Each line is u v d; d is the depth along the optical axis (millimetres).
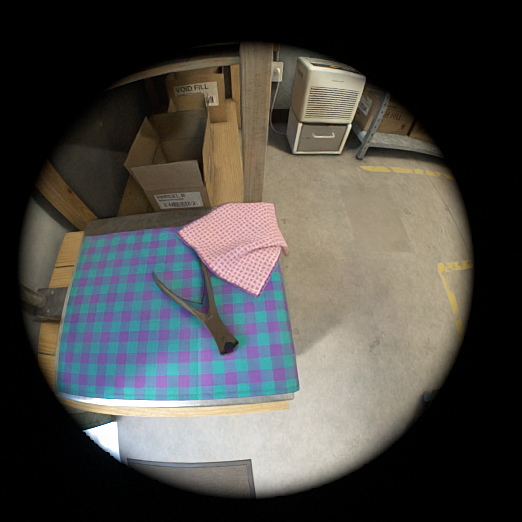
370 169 1192
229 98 1221
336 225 1006
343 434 631
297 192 1104
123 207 823
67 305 362
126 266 397
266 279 375
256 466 597
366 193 1101
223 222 435
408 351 741
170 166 561
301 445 623
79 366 314
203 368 316
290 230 996
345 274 891
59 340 334
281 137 1331
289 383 305
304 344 770
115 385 304
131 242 421
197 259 400
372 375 712
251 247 384
